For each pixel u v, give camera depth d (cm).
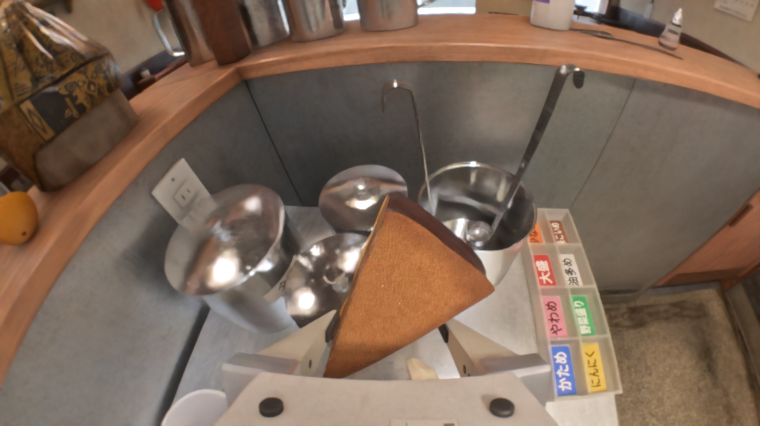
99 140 21.4
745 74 30.4
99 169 20.2
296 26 39.4
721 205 45.5
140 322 23.4
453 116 43.6
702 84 25.9
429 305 12.2
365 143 50.5
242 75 38.6
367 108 44.6
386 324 12.5
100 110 21.0
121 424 17.2
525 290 32.7
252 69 37.7
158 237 27.2
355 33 41.5
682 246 60.9
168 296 28.1
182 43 42.3
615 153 42.8
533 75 35.7
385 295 12.1
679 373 67.5
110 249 20.6
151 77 171.4
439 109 42.9
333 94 43.2
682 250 62.4
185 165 30.7
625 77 32.1
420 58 34.2
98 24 125.2
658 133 37.3
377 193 32.5
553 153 45.8
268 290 25.7
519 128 43.2
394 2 36.6
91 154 20.8
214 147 36.8
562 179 50.1
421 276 11.8
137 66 172.2
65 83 15.5
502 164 49.7
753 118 27.4
